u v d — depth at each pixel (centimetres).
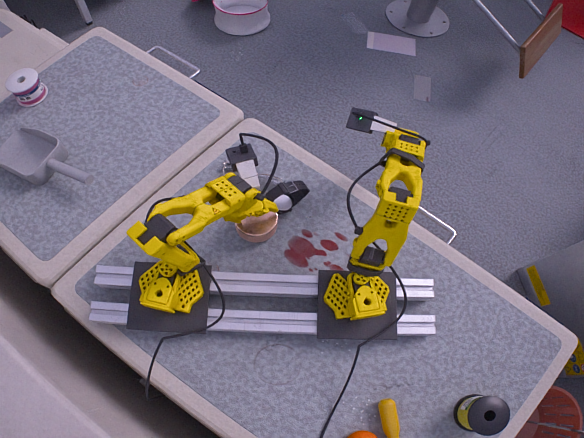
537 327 83.8
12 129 94.9
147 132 95.8
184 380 77.6
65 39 183.4
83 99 98.5
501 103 180.4
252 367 79.1
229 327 77.7
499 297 85.9
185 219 88.8
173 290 73.3
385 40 189.7
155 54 181.0
